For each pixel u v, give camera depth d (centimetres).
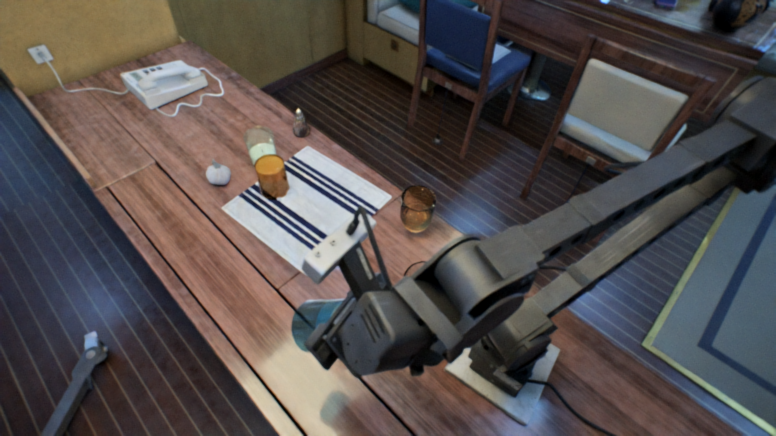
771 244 202.4
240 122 117.7
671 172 42.0
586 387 72.3
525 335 56.9
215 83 130.1
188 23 212.2
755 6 173.6
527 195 216.2
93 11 123.1
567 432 67.6
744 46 177.2
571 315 81.1
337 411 68.9
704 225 210.0
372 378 72.5
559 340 77.8
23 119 251.9
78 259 188.5
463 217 209.7
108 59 132.6
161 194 99.3
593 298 181.4
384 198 99.9
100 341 158.9
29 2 112.5
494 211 212.8
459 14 187.1
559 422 68.6
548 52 233.5
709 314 177.2
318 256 40.0
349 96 275.4
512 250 37.5
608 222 41.4
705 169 43.0
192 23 213.6
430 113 265.3
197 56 140.3
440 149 243.0
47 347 162.3
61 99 122.7
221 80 131.2
